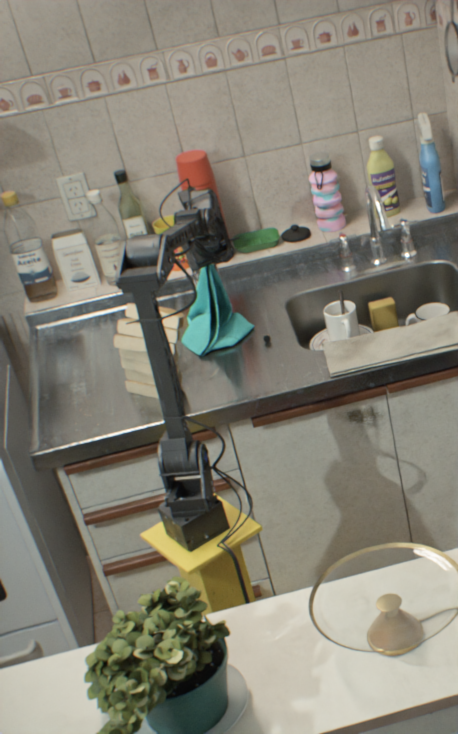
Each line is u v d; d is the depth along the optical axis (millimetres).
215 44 2943
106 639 1844
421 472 2901
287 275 3112
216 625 1773
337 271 3093
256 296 3038
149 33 2889
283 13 2944
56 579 3014
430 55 3096
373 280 3058
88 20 2837
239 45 2959
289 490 2829
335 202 3152
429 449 2870
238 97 3028
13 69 2854
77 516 2718
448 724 1904
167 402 2222
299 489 2835
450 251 3102
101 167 3035
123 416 2649
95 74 2908
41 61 2860
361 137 3169
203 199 2617
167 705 1742
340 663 1913
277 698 1869
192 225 2464
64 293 3102
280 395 2641
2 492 2784
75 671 1978
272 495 2825
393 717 1821
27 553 2894
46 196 3040
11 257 3103
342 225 3199
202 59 2954
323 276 3080
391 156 3220
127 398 2710
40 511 3030
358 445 2810
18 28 2808
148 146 3037
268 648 1963
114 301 3069
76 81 2906
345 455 2816
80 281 3090
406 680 1865
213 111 3031
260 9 2925
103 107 2956
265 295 3036
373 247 3078
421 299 3116
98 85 2924
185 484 2324
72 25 2834
